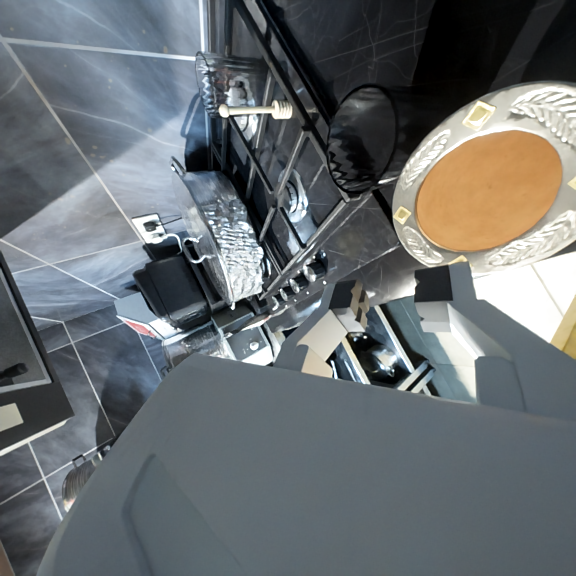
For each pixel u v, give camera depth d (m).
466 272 0.057
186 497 0.055
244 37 0.313
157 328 1.100
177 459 0.062
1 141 0.387
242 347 1.021
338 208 0.267
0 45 0.297
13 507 0.936
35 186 0.481
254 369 0.069
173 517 0.053
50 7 0.289
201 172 0.496
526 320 0.832
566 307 0.727
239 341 1.023
